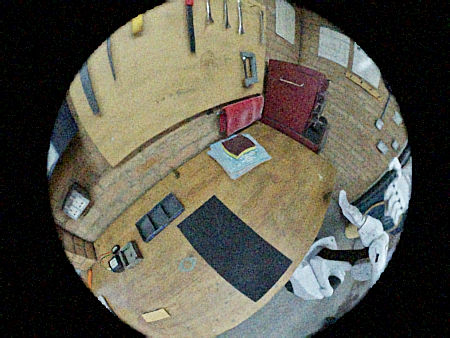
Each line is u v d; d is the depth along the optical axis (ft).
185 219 1.268
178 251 1.046
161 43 0.466
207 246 1.088
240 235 1.159
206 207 1.362
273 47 1.352
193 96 1.145
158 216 1.275
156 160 1.398
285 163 1.768
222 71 1.142
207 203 1.394
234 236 1.154
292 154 1.892
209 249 1.069
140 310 0.406
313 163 1.767
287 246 1.053
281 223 1.225
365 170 2.361
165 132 1.278
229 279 0.868
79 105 0.245
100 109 0.466
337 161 3.351
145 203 1.384
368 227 0.592
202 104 1.305
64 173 0.318
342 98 1.970
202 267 0.955
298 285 1.779
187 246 1.090
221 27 0.613
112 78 0.389
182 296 0.712
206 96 1.265
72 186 0.453
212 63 0.977
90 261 0.501
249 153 1.706
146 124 0.945
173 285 0.785
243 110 1.683
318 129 2.136
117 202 1.142
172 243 1.097
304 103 1.559
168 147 1.441
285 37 1.210
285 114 1.996
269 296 0.714
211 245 1.096
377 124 1.249
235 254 1.035
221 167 1.739
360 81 1.034
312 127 2.089
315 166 1.725
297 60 2.141
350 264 0.883
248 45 1.009
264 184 1.551
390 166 0.237
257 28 0.787
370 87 0.837
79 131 0.391
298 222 1.209
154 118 0.976
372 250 0.394
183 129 1.459
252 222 1.256
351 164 2.851
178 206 1.369
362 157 2.318
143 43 0.351
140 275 0.774
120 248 0.929
